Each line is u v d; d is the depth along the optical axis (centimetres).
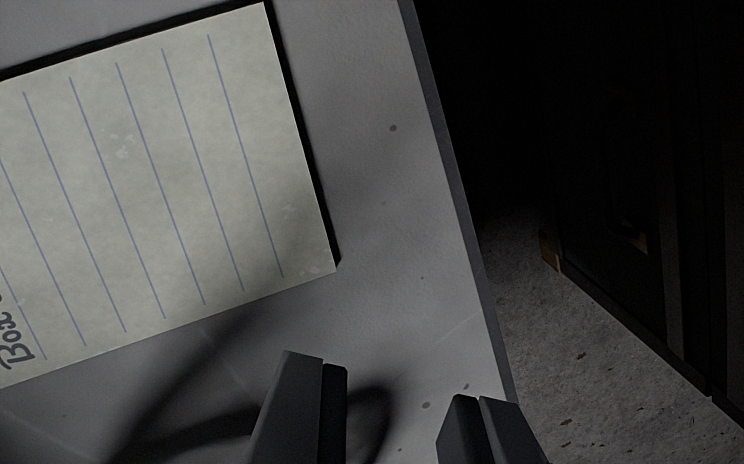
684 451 162.0
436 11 106.6
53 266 24.1
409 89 25.7
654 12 78.3
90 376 26.3
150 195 24.2
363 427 30.8
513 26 105.1
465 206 28.1
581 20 91.9
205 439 28.7
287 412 6.2
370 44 24.6
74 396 26.4
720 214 83.1
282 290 27.2
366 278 28.1
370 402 30.4
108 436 27.4
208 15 22.8
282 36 23.7
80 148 23.0
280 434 5.9
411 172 26.9
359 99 25.3
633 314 108.5
